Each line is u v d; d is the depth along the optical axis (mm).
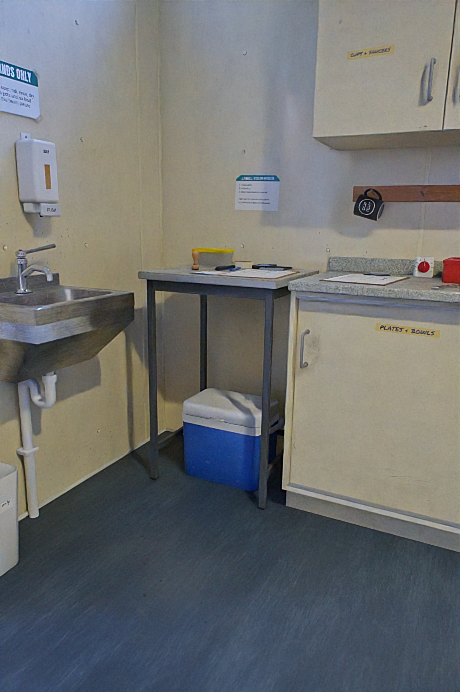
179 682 1260
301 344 1789
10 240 1751
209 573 1653
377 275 1964
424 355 1670
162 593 1561
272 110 2179
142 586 1589
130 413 2491
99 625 1433
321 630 1429
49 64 1807
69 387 2094
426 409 1702
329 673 1292
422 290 1578
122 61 2138
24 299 1706
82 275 2081
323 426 1881
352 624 1452
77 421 2161
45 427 2002
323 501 1978
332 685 1259
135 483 2214
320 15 1706
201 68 2281
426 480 1752
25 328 1454
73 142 1951
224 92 2257
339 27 1688
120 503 2055
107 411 2332
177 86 2350
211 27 2223
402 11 1598
